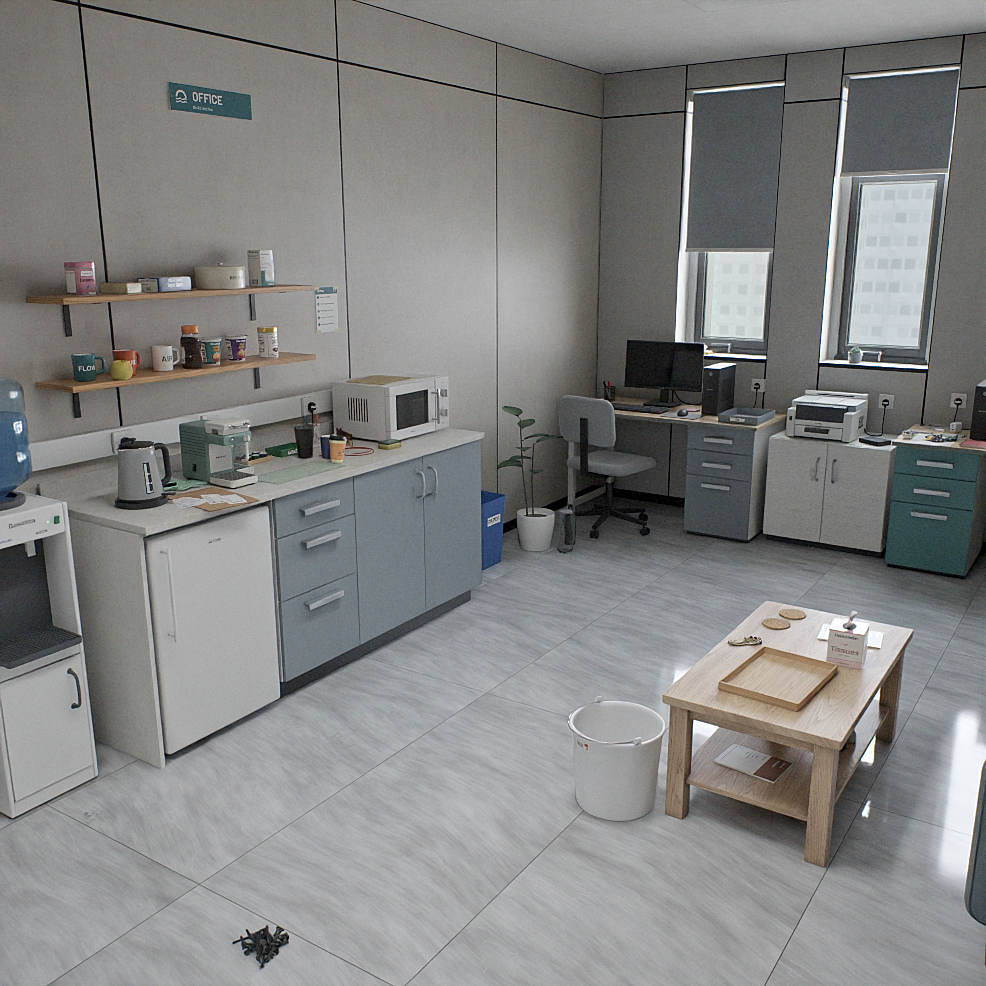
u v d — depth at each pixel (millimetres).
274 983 2460
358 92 4638
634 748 3063
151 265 3819
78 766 3332
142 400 3870
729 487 5947
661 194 6492
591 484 7226
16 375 3423
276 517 3745
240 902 2764
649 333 6750
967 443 5244
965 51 5359
